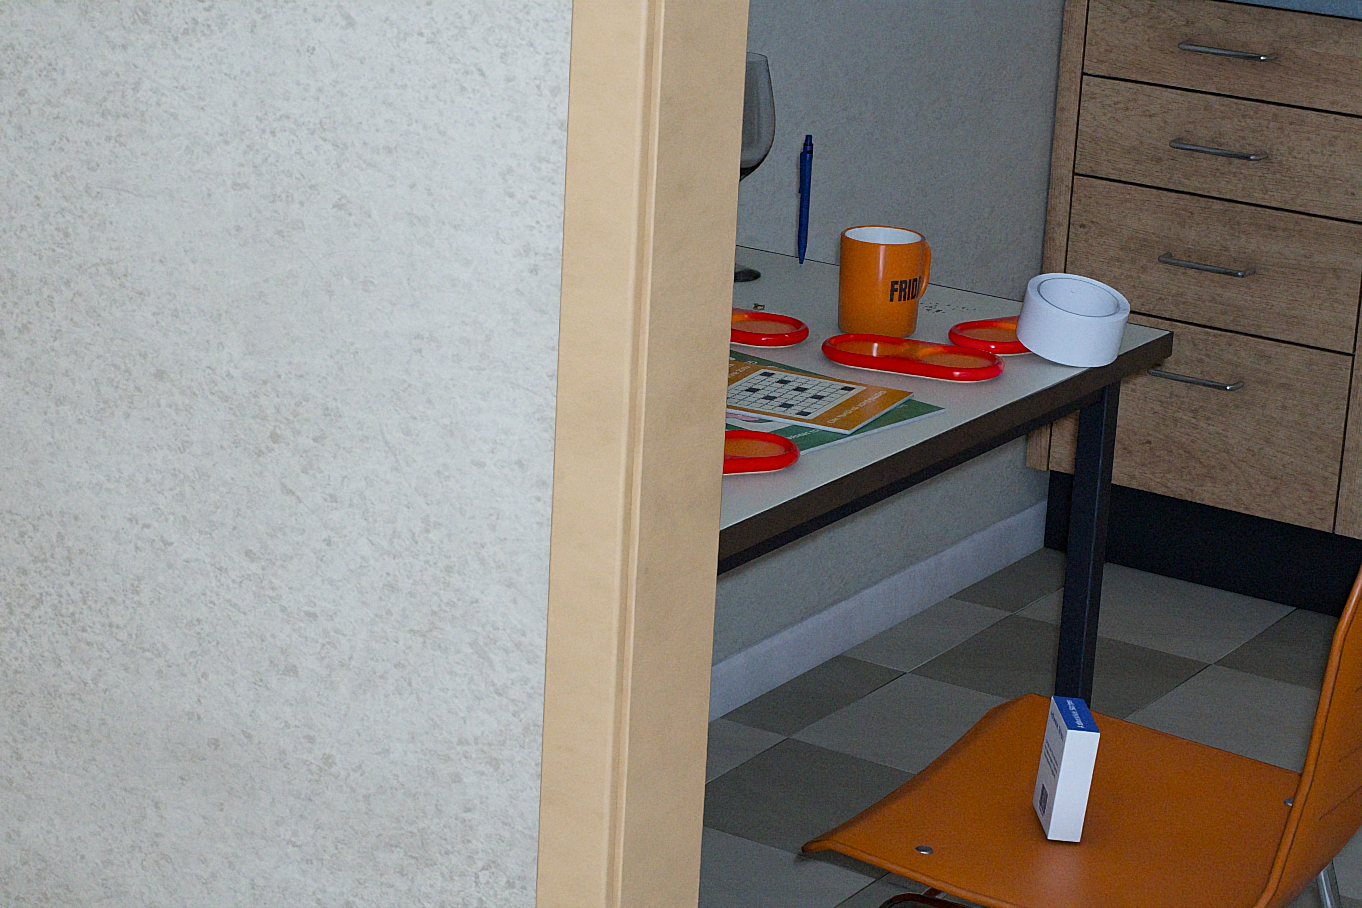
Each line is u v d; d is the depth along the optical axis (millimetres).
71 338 2527
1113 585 4824
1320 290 4569
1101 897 2660
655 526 2284
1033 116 4685
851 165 4269
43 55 2477
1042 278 3173
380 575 2408
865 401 2952
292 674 2478
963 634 4589
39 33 2475
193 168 2420
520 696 2361
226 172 2404
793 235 4179
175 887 2598
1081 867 2718
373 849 2472
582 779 2326
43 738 2643
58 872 2668
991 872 2683
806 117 4147
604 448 2251
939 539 4706
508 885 2407
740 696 4278
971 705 4328
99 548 2560
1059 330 3116
